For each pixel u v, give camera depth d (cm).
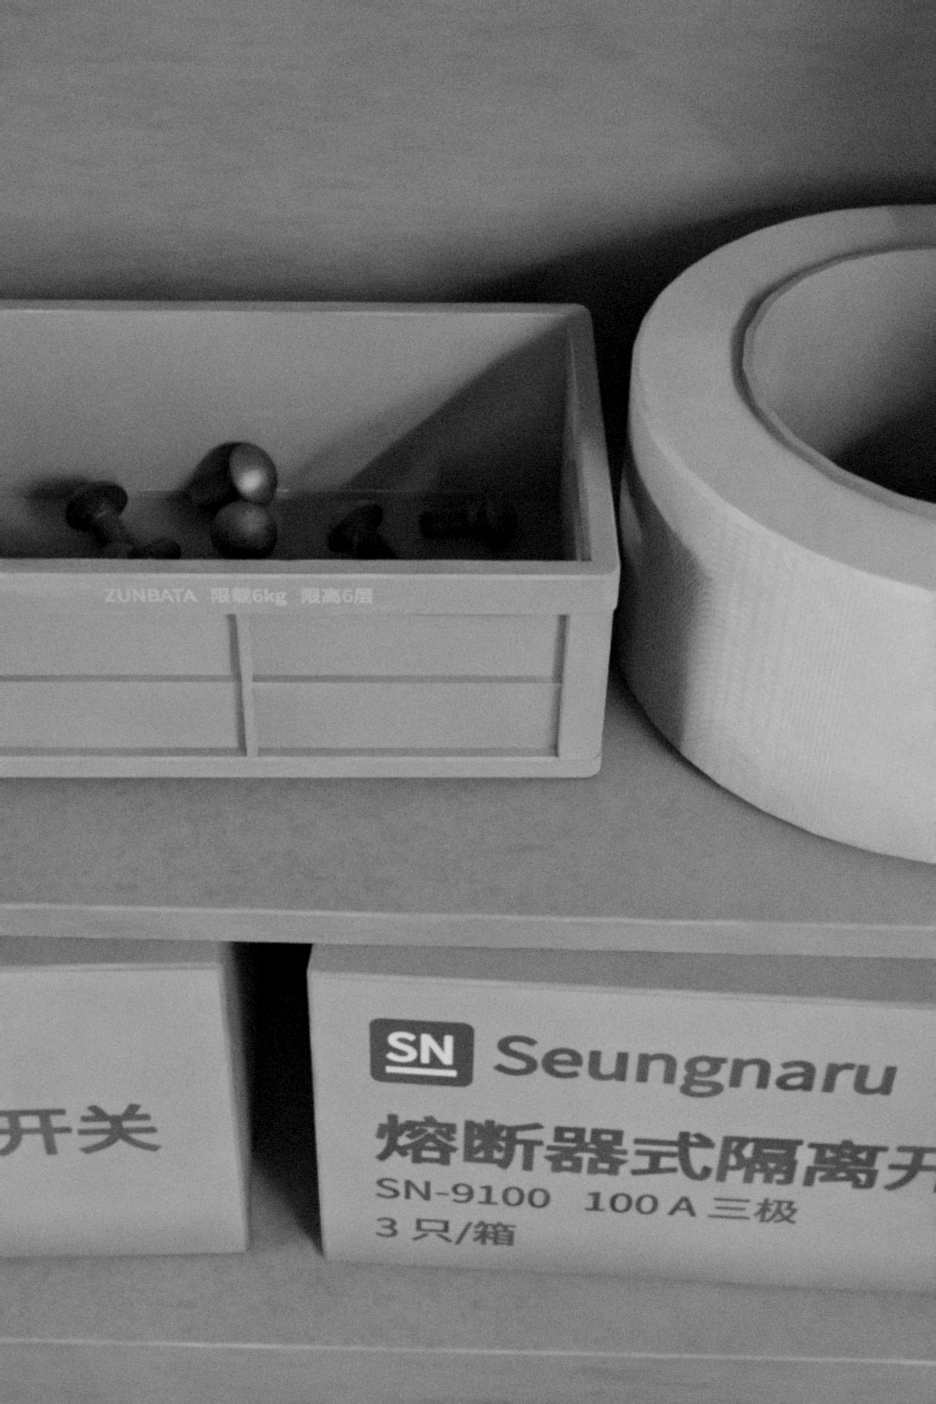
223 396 95.7
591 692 83.5
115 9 94.8
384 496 99.9
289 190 101.1
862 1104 94.7
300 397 95.9
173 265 104.1
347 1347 103.3
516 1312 104.9
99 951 91.1
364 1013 92.2
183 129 98.9
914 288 93.4
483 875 83.7
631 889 83.3
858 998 90.1
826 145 99.0
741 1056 92.8
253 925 82.6
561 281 104.4
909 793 81.5
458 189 100.9
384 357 94.4
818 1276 105.2
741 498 78.8
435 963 91.0
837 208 101.3
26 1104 97.0
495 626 81.8
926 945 82.8
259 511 94.6
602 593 79.8
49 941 91.5
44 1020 92.8
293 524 98.4
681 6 94.3
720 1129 96.6
